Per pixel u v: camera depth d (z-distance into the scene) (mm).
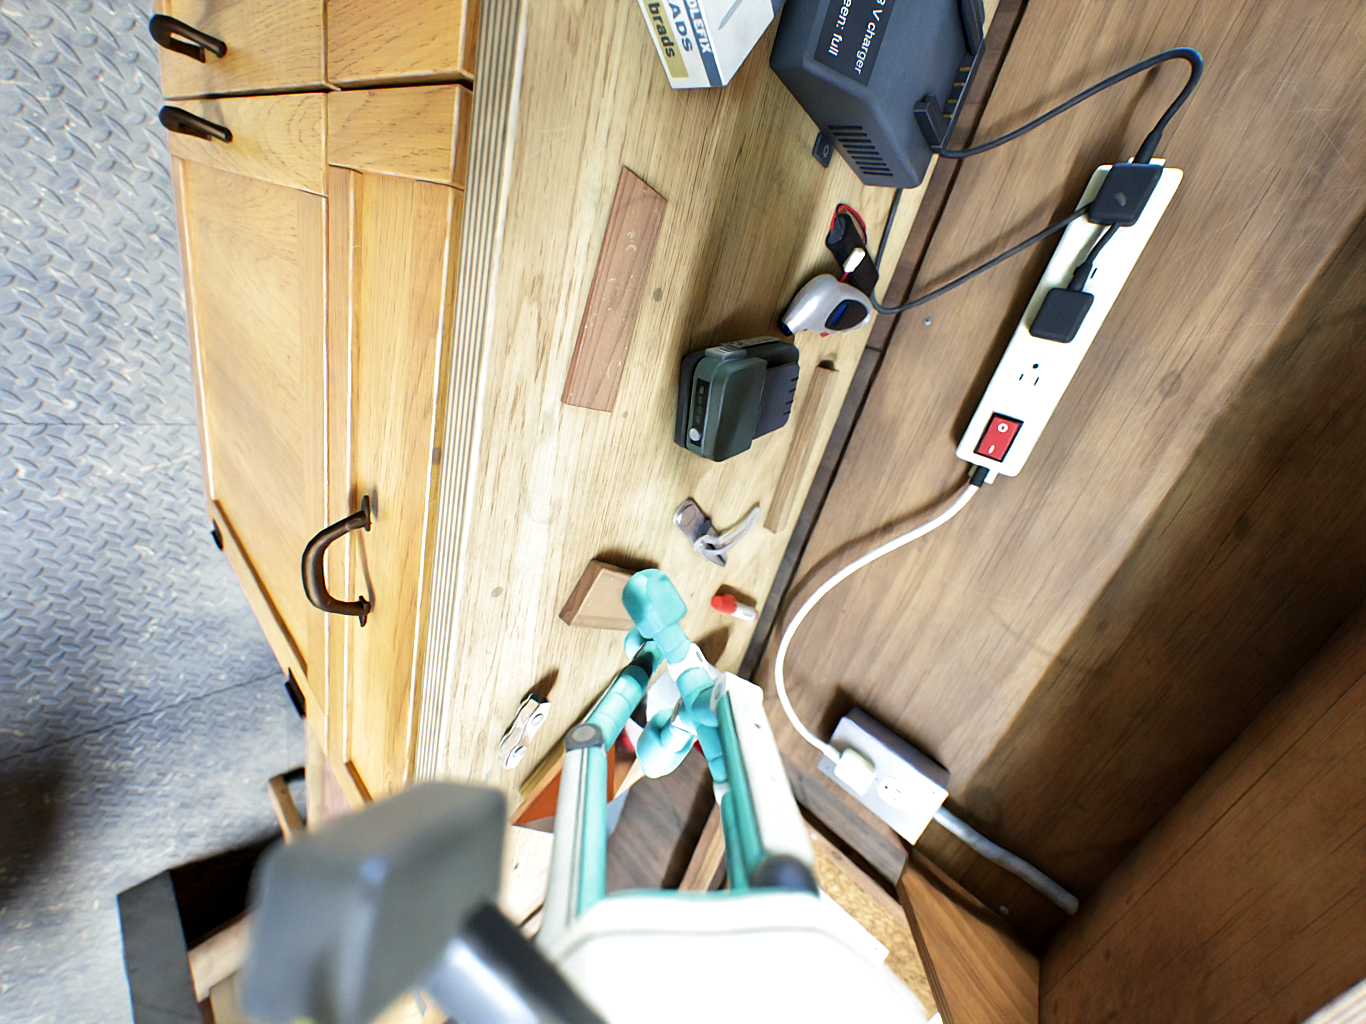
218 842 1160
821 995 75
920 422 525
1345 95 333
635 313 272
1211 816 384
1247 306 372
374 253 293
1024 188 445
